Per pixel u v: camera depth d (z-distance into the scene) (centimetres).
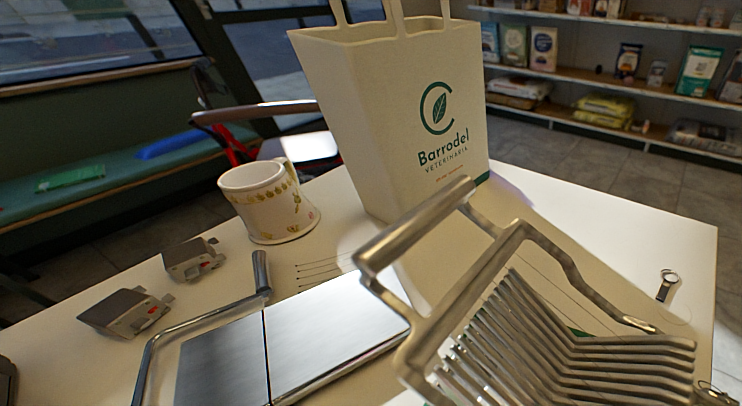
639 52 251.8
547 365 28.1
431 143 44.4
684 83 233.2
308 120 250.5
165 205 190.5
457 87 44.6
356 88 32.5
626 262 45.0
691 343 23.5
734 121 261.4
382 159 38.5
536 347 28.3
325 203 53.8
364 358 31.1
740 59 210.7
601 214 53.8
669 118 284.7
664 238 49.4
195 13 175.3
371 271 17.1
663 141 261.6
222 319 35.9
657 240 49.0
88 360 31.9
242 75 202.7
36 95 140.1
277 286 39.8
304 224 47.1
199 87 117.5
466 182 23.2
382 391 30.4
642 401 21.4
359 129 37.3
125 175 140.9
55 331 34.2
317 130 257.8
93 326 33.2
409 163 42.3
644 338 25.9
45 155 148.0
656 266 44.6
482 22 282.4
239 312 36.7
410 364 18.0
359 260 16.8
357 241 46.7
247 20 195.6
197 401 27.1
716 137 243.4
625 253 46.5
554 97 326.7
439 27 48.0
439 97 42.3
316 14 228.4
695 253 46.9
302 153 135.0
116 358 32.1
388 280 38.0
